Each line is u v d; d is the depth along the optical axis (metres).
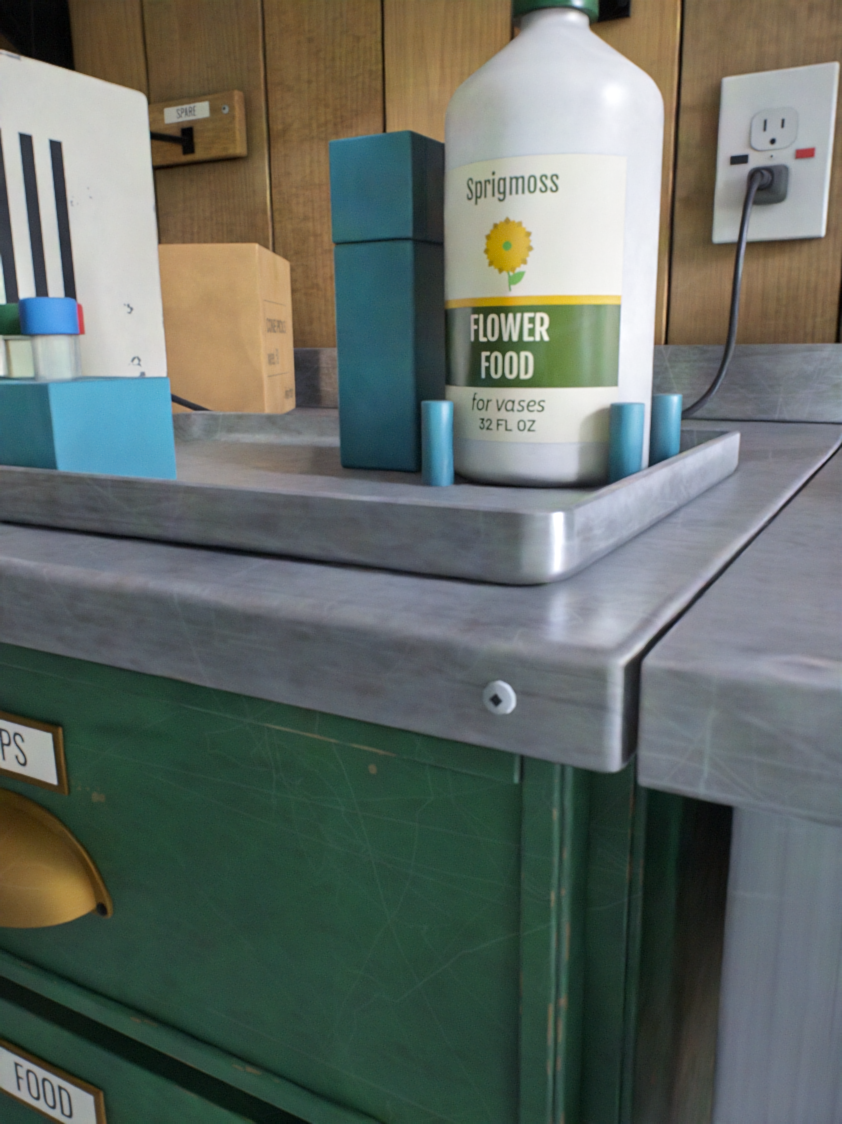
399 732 0.255
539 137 0.352
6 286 0.556
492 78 0.357
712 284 0.752
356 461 0.450
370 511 0.262
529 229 0.360
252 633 0.244
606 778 0.253
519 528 0.241
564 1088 0.261
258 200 0.944
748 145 0.711
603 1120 0.278
